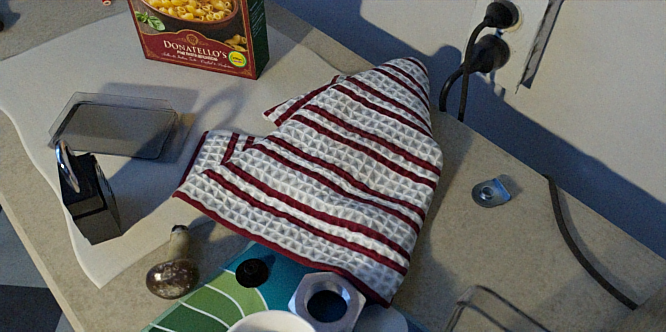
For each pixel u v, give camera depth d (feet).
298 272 1.228
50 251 1.263
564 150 1.763
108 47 1.818
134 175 1.426
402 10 2.003
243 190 1.347
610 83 1.495
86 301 1.176
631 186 1.625
